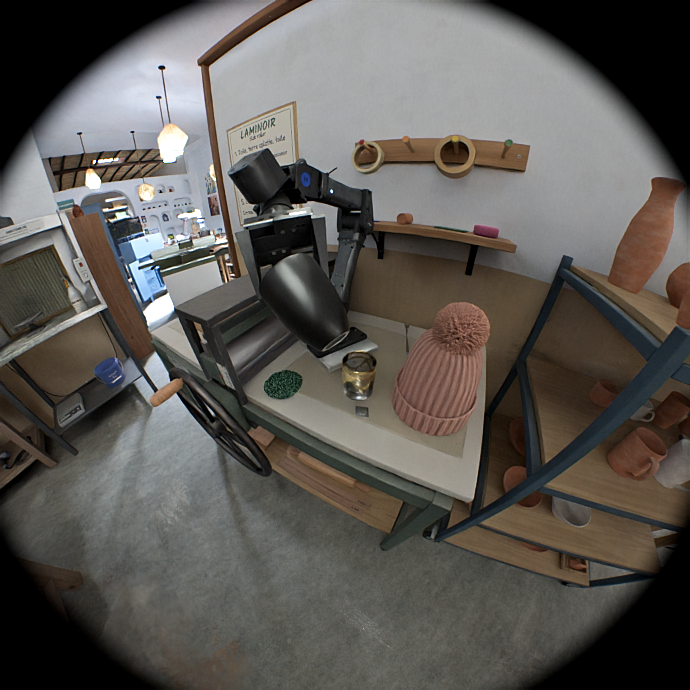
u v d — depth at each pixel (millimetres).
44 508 749
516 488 394
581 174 336
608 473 306
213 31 1230
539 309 587
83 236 1247
